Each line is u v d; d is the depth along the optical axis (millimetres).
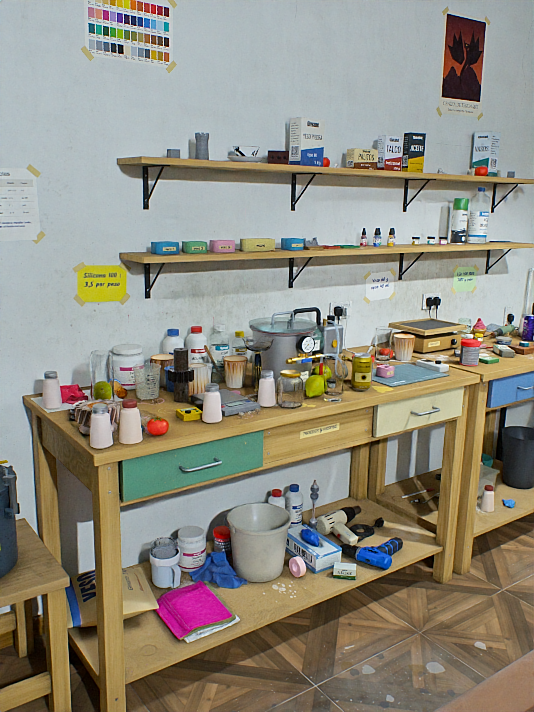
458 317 3331
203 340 2381
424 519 2889
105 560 1766
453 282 3256
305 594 2320
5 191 1990
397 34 2748
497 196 3324
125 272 2260
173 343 2311
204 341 2386
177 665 2191
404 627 2413
